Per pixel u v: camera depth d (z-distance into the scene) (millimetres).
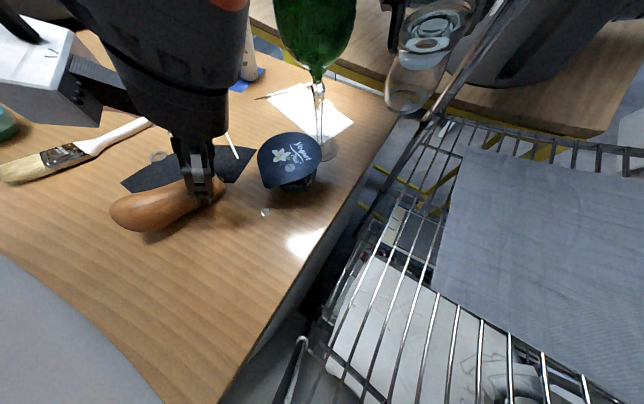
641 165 1204
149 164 326
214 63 133
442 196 1201
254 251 251
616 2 334
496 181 230
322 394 377
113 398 183
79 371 189
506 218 207
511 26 352
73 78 139
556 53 362
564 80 393
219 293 227
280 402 190
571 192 221
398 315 386
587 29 348
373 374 339
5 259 267
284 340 473
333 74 1604
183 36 115
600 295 174
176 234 265
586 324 164
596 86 378
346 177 311
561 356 154
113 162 329
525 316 164
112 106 157
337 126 373
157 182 307
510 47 361
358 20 573
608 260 187
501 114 369
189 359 200
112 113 388
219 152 341
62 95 126
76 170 320
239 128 374
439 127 1519
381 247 716
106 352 211
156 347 206
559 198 218
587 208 212
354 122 380
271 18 583
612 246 193
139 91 145
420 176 1283
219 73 140
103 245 260
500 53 369
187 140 174
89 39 506
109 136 340
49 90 123
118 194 298
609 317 167
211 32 120
